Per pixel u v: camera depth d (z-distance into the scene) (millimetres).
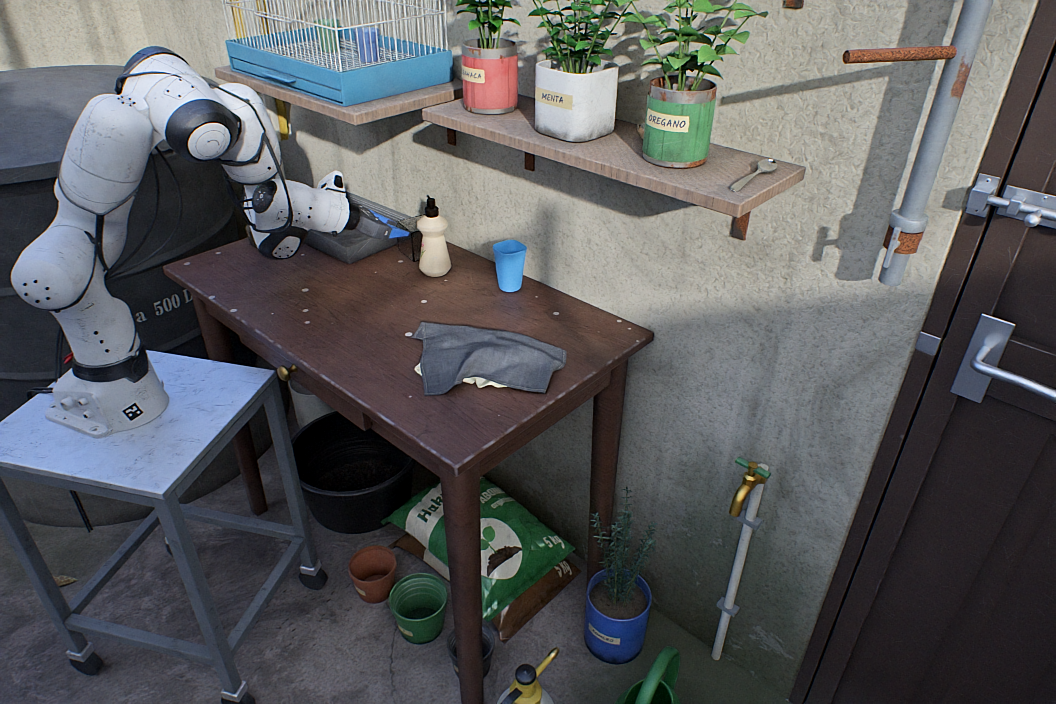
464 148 1665
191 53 2364
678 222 1351
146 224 1807
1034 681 1260
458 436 1213
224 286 1630
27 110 1711
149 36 2520
